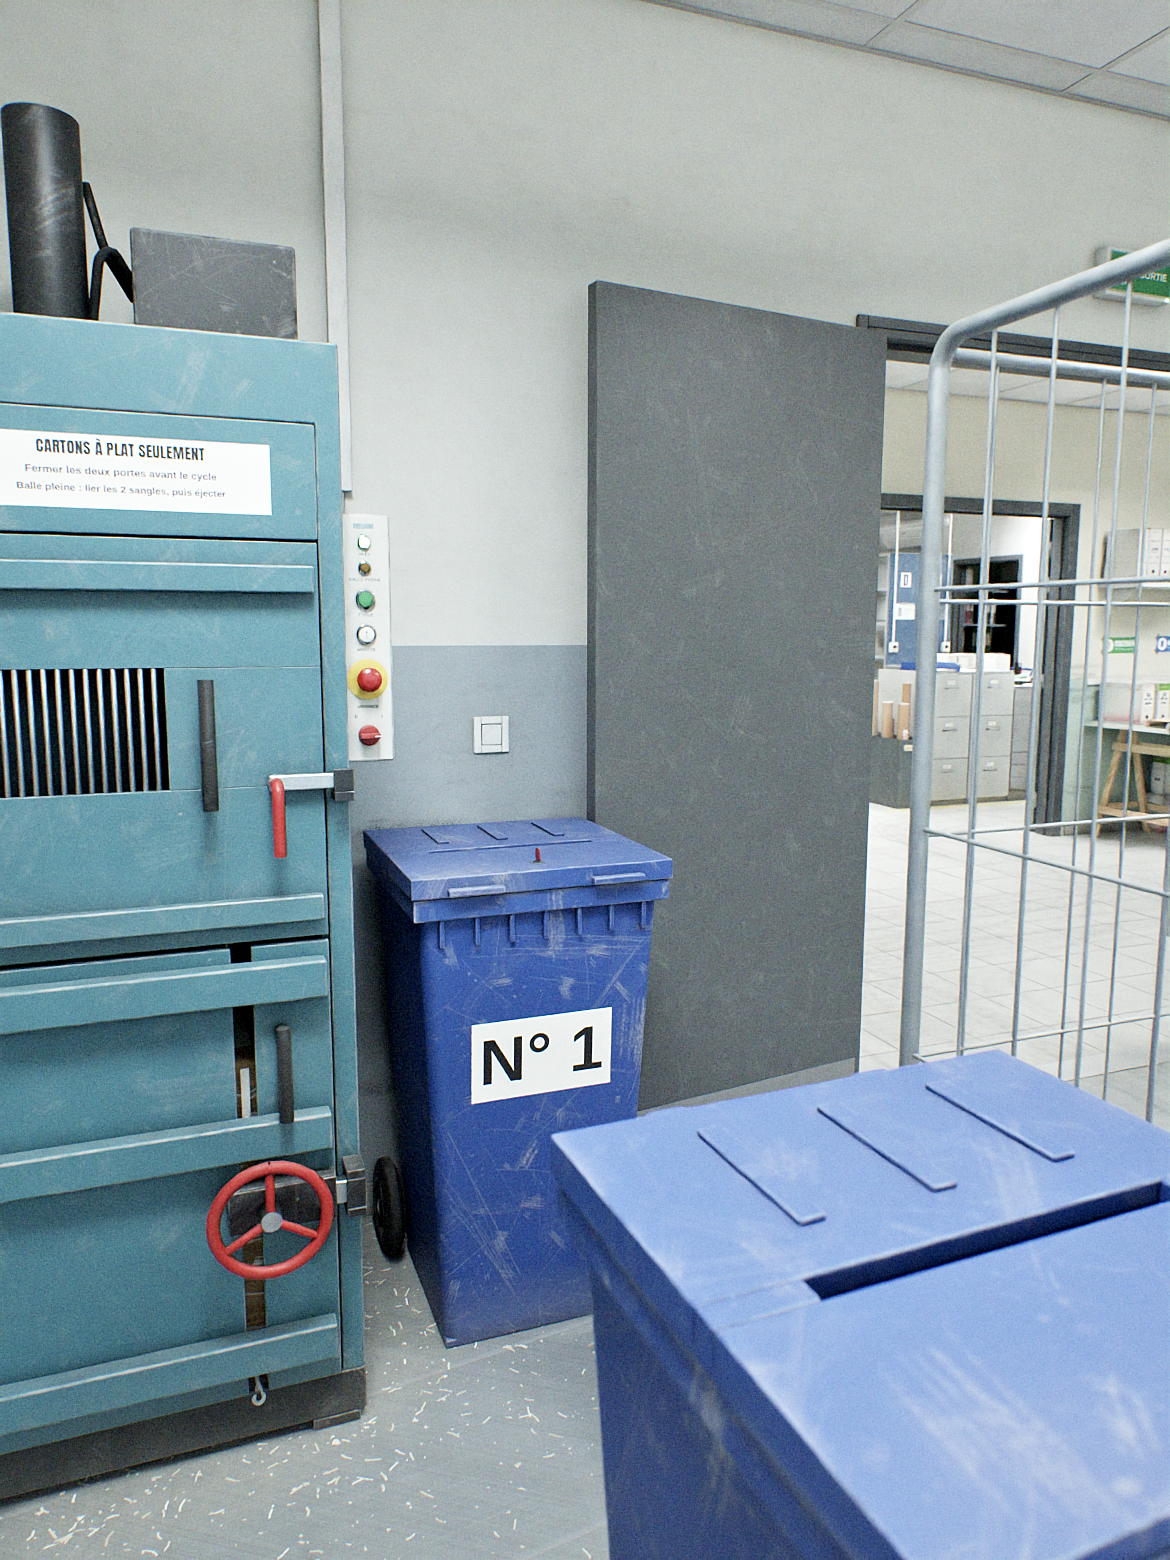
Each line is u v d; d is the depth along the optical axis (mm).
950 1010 3836
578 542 2472
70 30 1994
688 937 2543
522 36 2286
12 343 1465
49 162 1647
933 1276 713
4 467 1480
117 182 2052
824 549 2603
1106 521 6885
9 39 1962
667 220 2451
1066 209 2840
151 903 1607
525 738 2485
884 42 2537
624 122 2388
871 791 8382
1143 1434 574
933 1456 558
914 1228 770
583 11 2325
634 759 2411
